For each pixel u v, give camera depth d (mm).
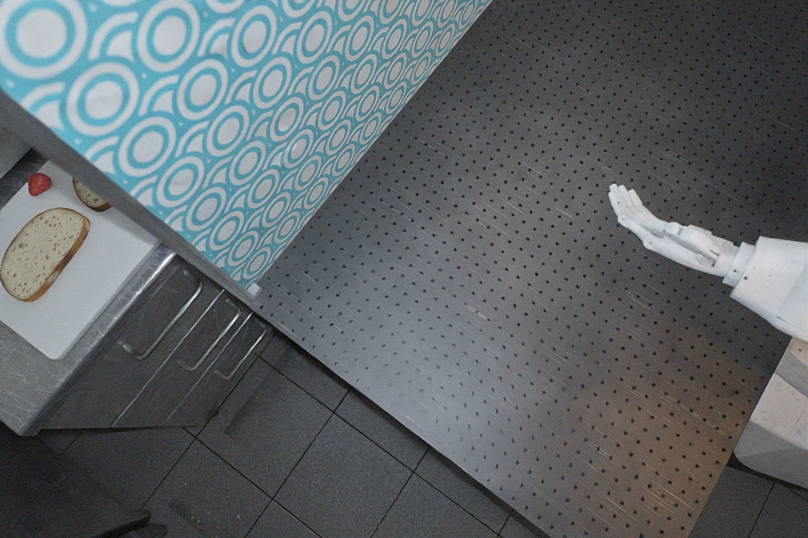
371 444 1620
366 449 1616
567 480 906
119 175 539
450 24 1060
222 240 797
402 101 1087
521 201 1052
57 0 385
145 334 957
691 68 1142
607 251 1022
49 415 824
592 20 1174
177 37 497
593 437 926
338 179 1043
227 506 1571
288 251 1022
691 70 1137
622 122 1102
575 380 954
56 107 434
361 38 791
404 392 948
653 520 889
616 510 893
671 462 914
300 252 1022
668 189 1059
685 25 1170
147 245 857
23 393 806
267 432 1630
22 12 369
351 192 1057
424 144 1089
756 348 970
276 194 857
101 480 1591
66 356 822
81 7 403
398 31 882
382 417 1642
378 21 805
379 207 1048
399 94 1051
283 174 837
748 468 1505
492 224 1038
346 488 1585
